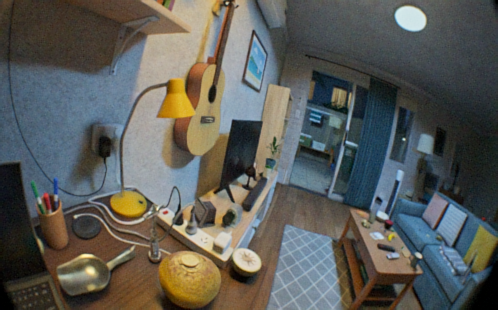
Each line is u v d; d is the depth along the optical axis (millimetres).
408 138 2456
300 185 3448
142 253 341
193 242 416
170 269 246
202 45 872
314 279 1161
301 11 1989
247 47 1440
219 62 885
